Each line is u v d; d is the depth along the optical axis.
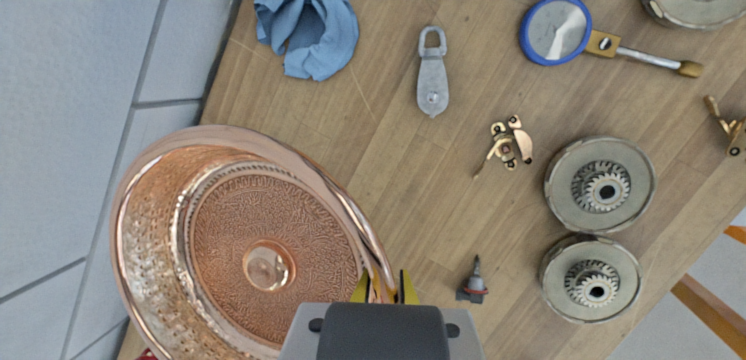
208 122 0.496
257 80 0.472
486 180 0.461
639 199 0.413
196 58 0.453
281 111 0.477
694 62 0.382
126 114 0.393
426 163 0.467
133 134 0.418
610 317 0.452
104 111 0.364
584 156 0.410
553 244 0.469
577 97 0.421
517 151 0.446
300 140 0.484
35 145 0.314
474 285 0.477
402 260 0.506
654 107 0.412
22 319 0.403
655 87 0.407
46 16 0.270
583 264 0.441
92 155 0.378
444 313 0.138
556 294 0.456
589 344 0.497
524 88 0.427
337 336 0.094
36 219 0.354
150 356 0.494
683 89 0.403
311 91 0.465
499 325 0.510
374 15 0.431
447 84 0.438
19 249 0.353
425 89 0.416
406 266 0.508
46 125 0.314
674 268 0.454
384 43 0.437
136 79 0.381
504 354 0.520
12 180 0.311
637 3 0.389
